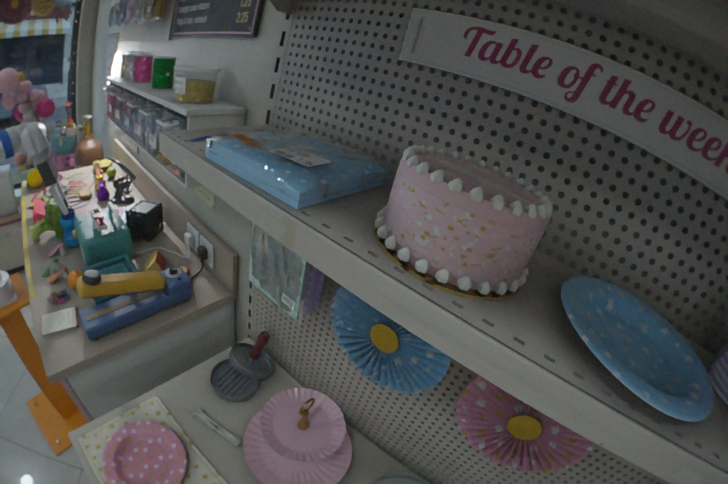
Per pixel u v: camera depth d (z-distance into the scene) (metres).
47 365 0.490
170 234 1.082
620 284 0.295
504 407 0.358
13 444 0.723
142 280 0.697
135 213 0.942
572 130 0.289
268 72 0.616
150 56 0.827
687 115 0.204
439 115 0.374
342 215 0.293
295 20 0.455
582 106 0.271
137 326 0.698
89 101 1.857
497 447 0.375
